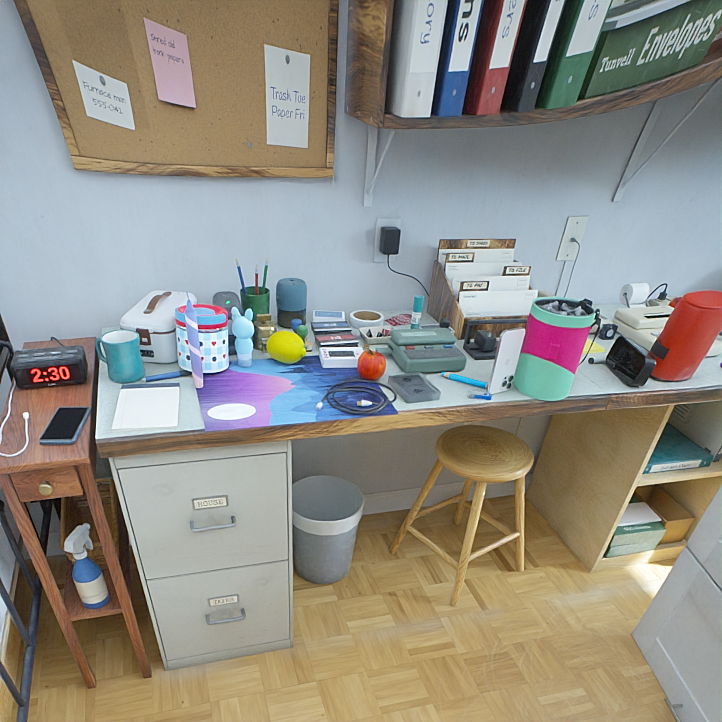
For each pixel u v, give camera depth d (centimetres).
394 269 163.2
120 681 162.4
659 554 208.1
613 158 159.0
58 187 131.2
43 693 158.4
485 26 115.4
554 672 171.5
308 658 171.1
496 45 113.9
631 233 174.0
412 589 194.4
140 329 130.3
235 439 117.7
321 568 188.0
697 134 163.2
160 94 124.5
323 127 134.7
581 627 185.2
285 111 131.1
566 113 127.2
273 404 124.0
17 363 125.1
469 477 165.6
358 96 125.3
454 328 156.1
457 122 121.7
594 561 201.4
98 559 150.8
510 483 232.6
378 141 140.5
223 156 133.3
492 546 186.0
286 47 125.9
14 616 122.0
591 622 187.0
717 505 143.9
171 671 165.6
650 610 173.1
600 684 169.0
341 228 151.9
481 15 116.7
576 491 204.8
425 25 108.9
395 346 141.3
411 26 108.5
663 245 179.6
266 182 140.1
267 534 140.2
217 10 121.5
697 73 132.6
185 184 136.1
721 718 145.7
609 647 179.5
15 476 110.4
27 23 118.2
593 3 116.1
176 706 157.3
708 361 154.9
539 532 220.0
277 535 141.2
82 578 136.9
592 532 200.0
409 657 173.1
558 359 124.9
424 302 172.4
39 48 119.5
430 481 183.3
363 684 165.1
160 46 121.8
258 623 162.0
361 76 122.7
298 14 124.3
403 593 192.8
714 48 140.5
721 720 145.7
